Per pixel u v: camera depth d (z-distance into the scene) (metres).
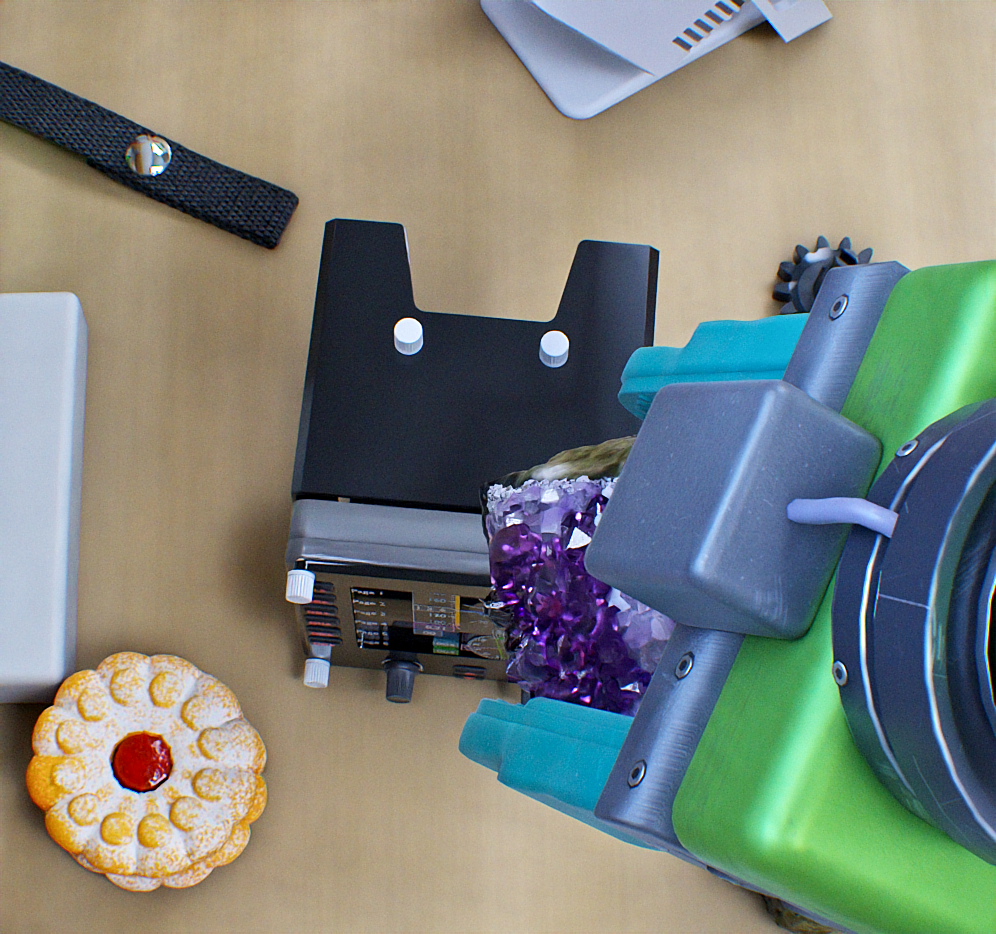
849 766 0.324
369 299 0.679
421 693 0.740
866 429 0.344
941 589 0.296
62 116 0.798
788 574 0.330
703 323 0.431
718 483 0.329
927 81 0.820
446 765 0.732
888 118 0.815
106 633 0.745
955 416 0.325
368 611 0.679
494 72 0.818
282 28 0.822
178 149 0.798
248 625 0.747
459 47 0.821
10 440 0.737
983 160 0.810
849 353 0.360
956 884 0.332
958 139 0.812
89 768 0.700
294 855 0.721
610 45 0.746
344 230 0.686
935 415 0.332
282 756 0.732
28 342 0.749
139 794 0.699
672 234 0.797
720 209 0.801
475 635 0.691
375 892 0.718
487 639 0.694
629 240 0.796
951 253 0.797
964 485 0.298
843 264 0.759
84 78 0.814
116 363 0.777
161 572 0.752
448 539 0.654
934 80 0.820
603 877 0.721
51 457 0.735
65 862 0.719
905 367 0.343
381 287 0.680
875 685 0.315
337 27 0.823
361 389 0.669
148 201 0.798
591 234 0.796
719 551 0.325
